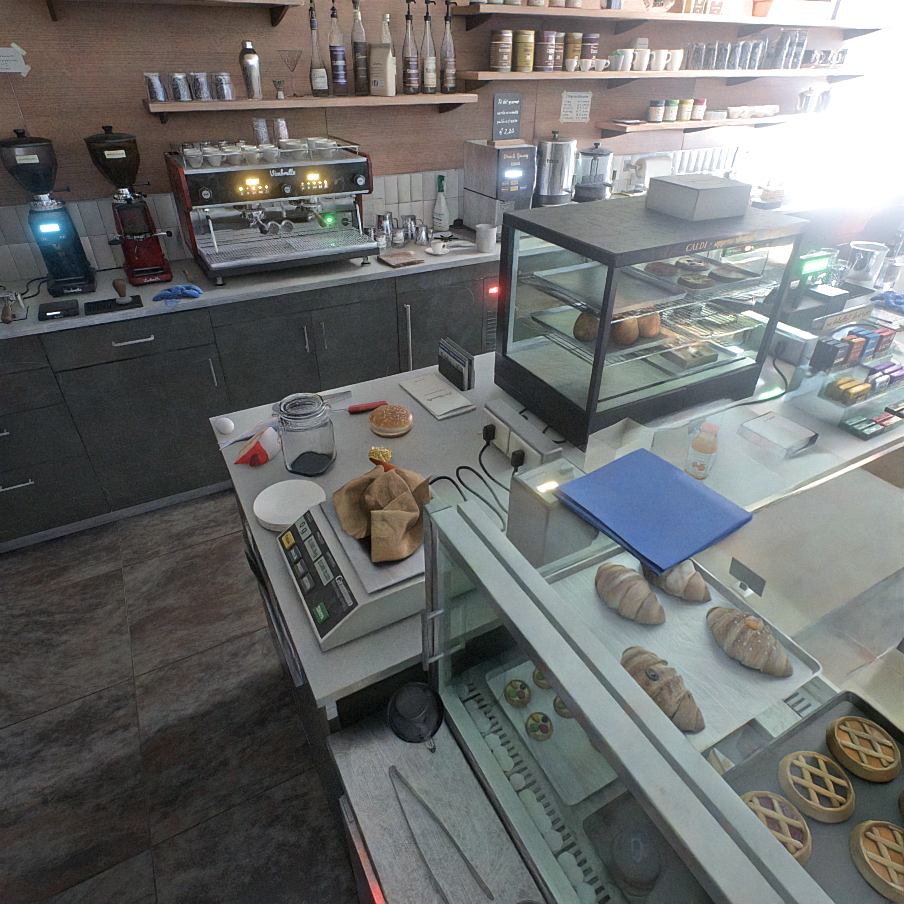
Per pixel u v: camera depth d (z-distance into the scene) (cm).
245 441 149.5
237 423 156.7
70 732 188.3
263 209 244.8
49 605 231.4
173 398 250.8
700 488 79.6
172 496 281.1
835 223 415.8
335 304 265.0
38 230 221.0
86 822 166.4
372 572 98.9
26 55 219.1
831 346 155.5
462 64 296.0
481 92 307.6
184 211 239.5
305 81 266.7
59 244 228.8
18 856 159.3
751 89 393.7
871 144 422.9
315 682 92.5
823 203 394.9
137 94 240.3
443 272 283.5
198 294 236.3
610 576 90.3
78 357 225.1
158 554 255.2
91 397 234.7
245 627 223.1
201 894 152.4
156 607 230.9
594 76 304.7
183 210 241.1
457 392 169.7
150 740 186.3
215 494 290.0
